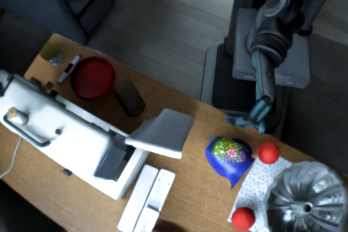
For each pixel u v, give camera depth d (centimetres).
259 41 44.9
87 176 54.4
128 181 75.9
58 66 94.5
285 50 44.1
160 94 89.2
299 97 162.7
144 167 80.3
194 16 182.0
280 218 76.1
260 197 78.8
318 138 155.3
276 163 81.1
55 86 92.5
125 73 91.9
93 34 183.2
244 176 80.8
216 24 179.4
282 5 44.4
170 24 181.3
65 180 83.5
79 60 94.3
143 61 174.9
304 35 98.7
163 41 178.0
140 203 77.0
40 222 111.7
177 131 72.6
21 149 87.1
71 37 167.6
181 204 79.8
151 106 88.3
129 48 178.2
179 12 183.6
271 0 46.8
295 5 45.2
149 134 67.5
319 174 74.2
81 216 80.3
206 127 85.5
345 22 175.9
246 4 102.0
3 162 86.2
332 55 169.2
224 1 184.3
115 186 73.8
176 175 82.2
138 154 75.8
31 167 85.2
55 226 118.7
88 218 80.0
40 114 57.9
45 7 138.9
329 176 72.1
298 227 75.0
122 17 185.4
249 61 97.5
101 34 182.7
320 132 156.1
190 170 82.3
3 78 61.2
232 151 73.2
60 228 120.3
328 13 178.5
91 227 79.2
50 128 56.8
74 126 56.6
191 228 77.7
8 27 192.6
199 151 83.7
